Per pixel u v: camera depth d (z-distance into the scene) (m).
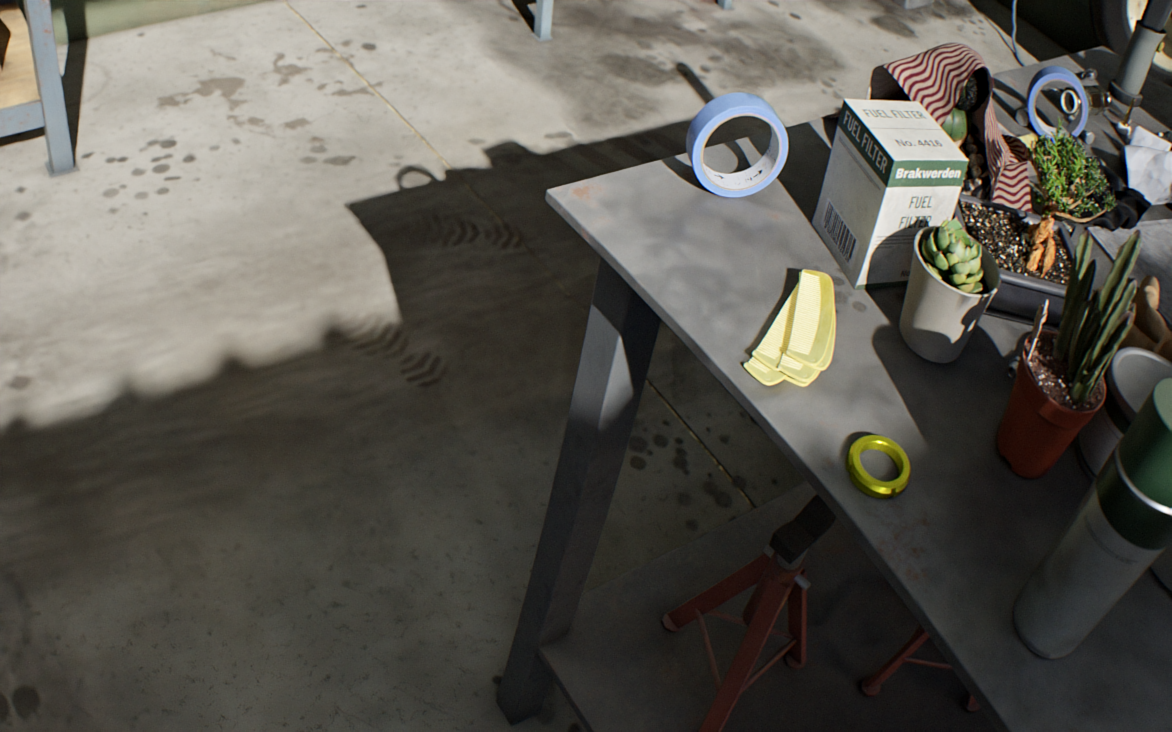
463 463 1.791
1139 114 1.063
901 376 0.721
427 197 2.385
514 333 2.033
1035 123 0.997
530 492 1.733
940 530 0.603
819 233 0.861
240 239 2.292
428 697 1.451
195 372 1.989
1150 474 0.409
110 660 1.522
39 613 1.589
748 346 0.760
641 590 1.318
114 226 2.347
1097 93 1.026
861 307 0.785
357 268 2.202
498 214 2.328
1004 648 0.517
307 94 2.756
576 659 1.247
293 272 2.201
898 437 0.674
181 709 1.455
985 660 0.514
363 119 2.650
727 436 1.794
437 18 3.086
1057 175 0.711
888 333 0.760
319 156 2.528
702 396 1.875
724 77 2.801
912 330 0.734
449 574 1.618
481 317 2.072
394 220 2.324
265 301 2.135
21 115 2.400
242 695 1.471
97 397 1.948
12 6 2.820
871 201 0.764
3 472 1.814
